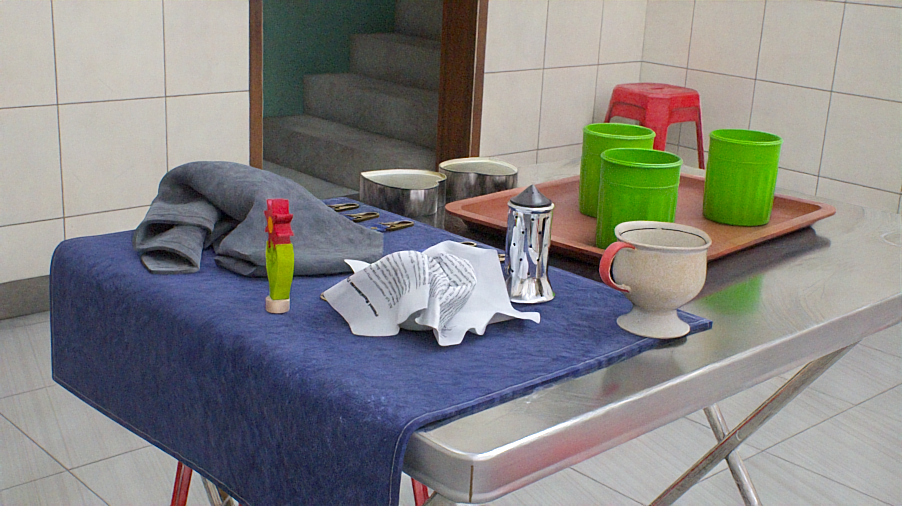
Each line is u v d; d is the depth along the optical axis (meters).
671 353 0.922
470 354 0.887
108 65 2.983
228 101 3.257
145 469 2.233
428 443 0.751
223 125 3.266
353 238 1.120
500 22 3.918
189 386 0.955
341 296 0.920
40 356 2.746
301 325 0.928
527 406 0.807
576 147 4.364
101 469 2.225
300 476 0.847
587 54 4.270
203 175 1.125
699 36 4.284
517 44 4.002
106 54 2.971
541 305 1.007
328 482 0.821
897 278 1.159
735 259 1.193
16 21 2.794
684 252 0.911
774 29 4.049
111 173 3.066
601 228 1.175
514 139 4.115
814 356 1.019
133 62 3.028
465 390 0.819
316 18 5.054
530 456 0.762
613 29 4.336
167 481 2.191
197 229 1.085
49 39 2.861
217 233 1.116
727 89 4.233
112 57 2.985
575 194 1.410
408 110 4.583
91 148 3.009
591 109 4.368
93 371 1.078
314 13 5.040
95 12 2.923
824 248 1.253
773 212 1.382
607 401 0.823
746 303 1.055
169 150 3.168
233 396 0.905
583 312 0.996
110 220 3.100
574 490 2.239
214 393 0.927
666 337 0.941
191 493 2.151
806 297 1.082
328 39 5.127
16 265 2.951
